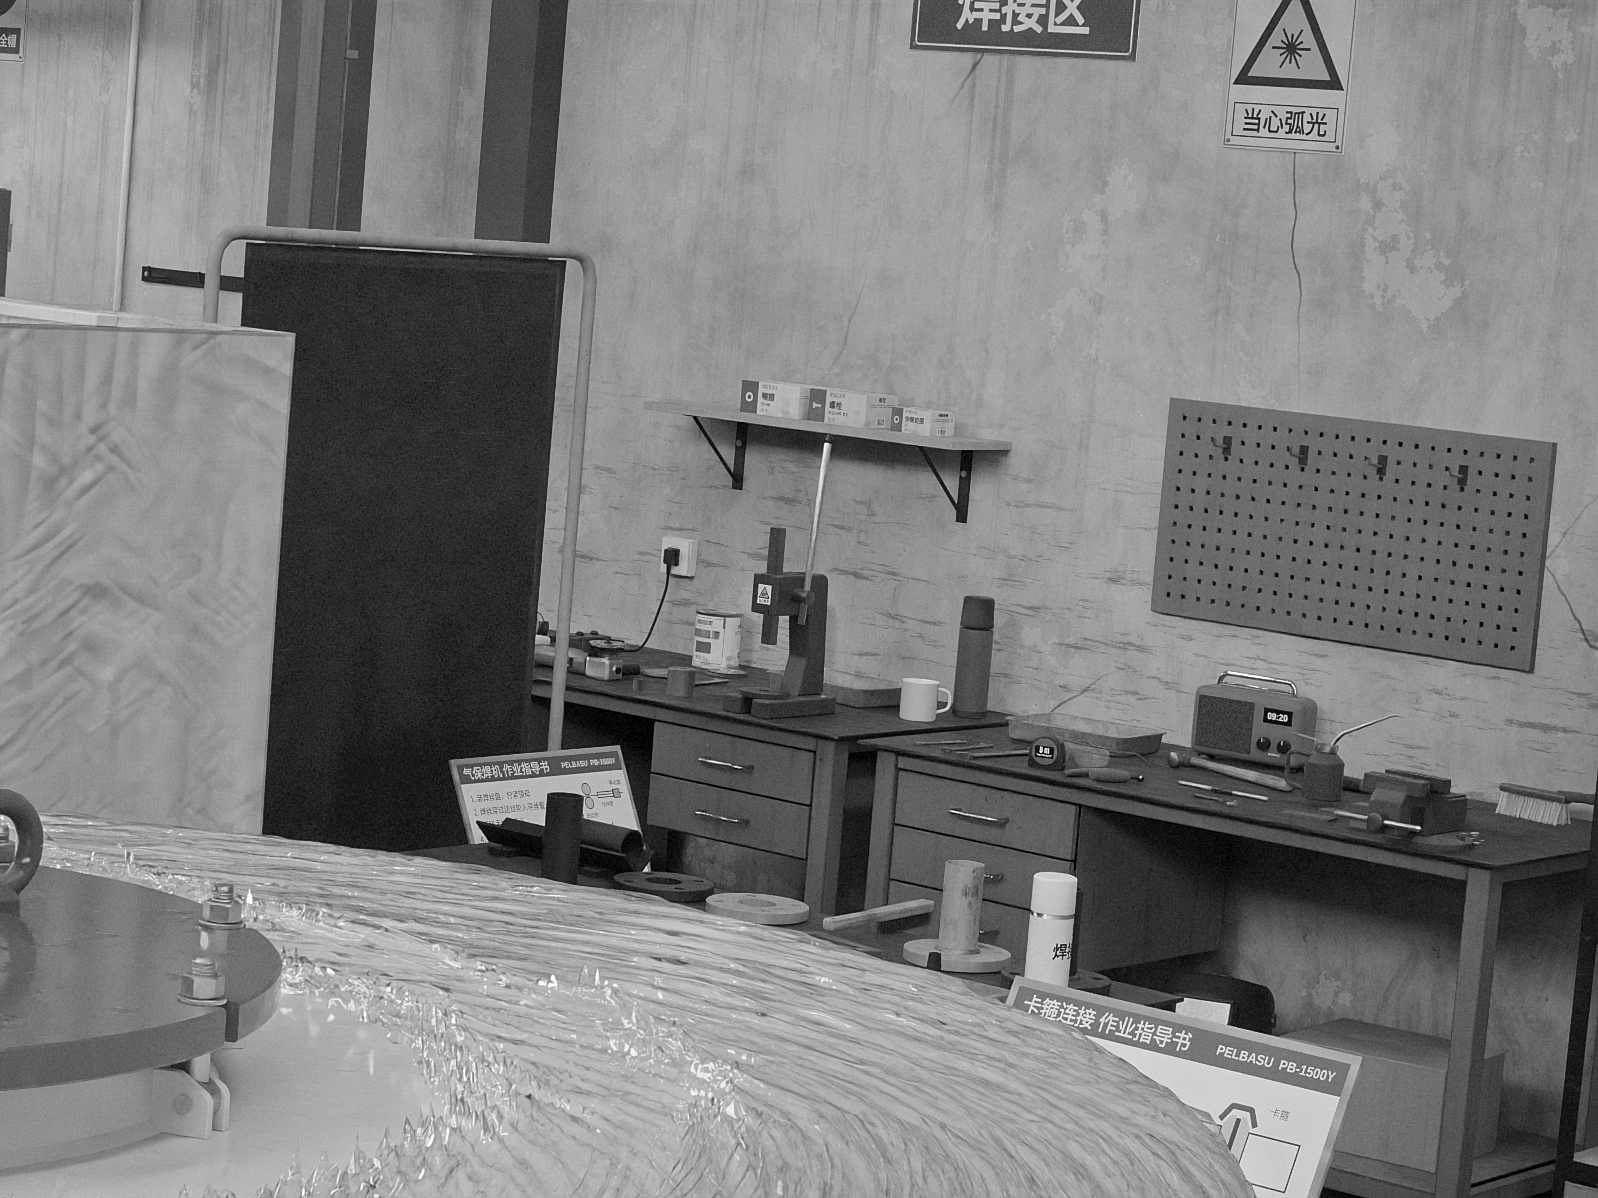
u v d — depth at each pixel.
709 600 9.107
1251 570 8.124
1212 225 8.187
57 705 4.892
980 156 8.568
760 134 8.968
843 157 8.814
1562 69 7.654
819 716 8.253
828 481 8.869
